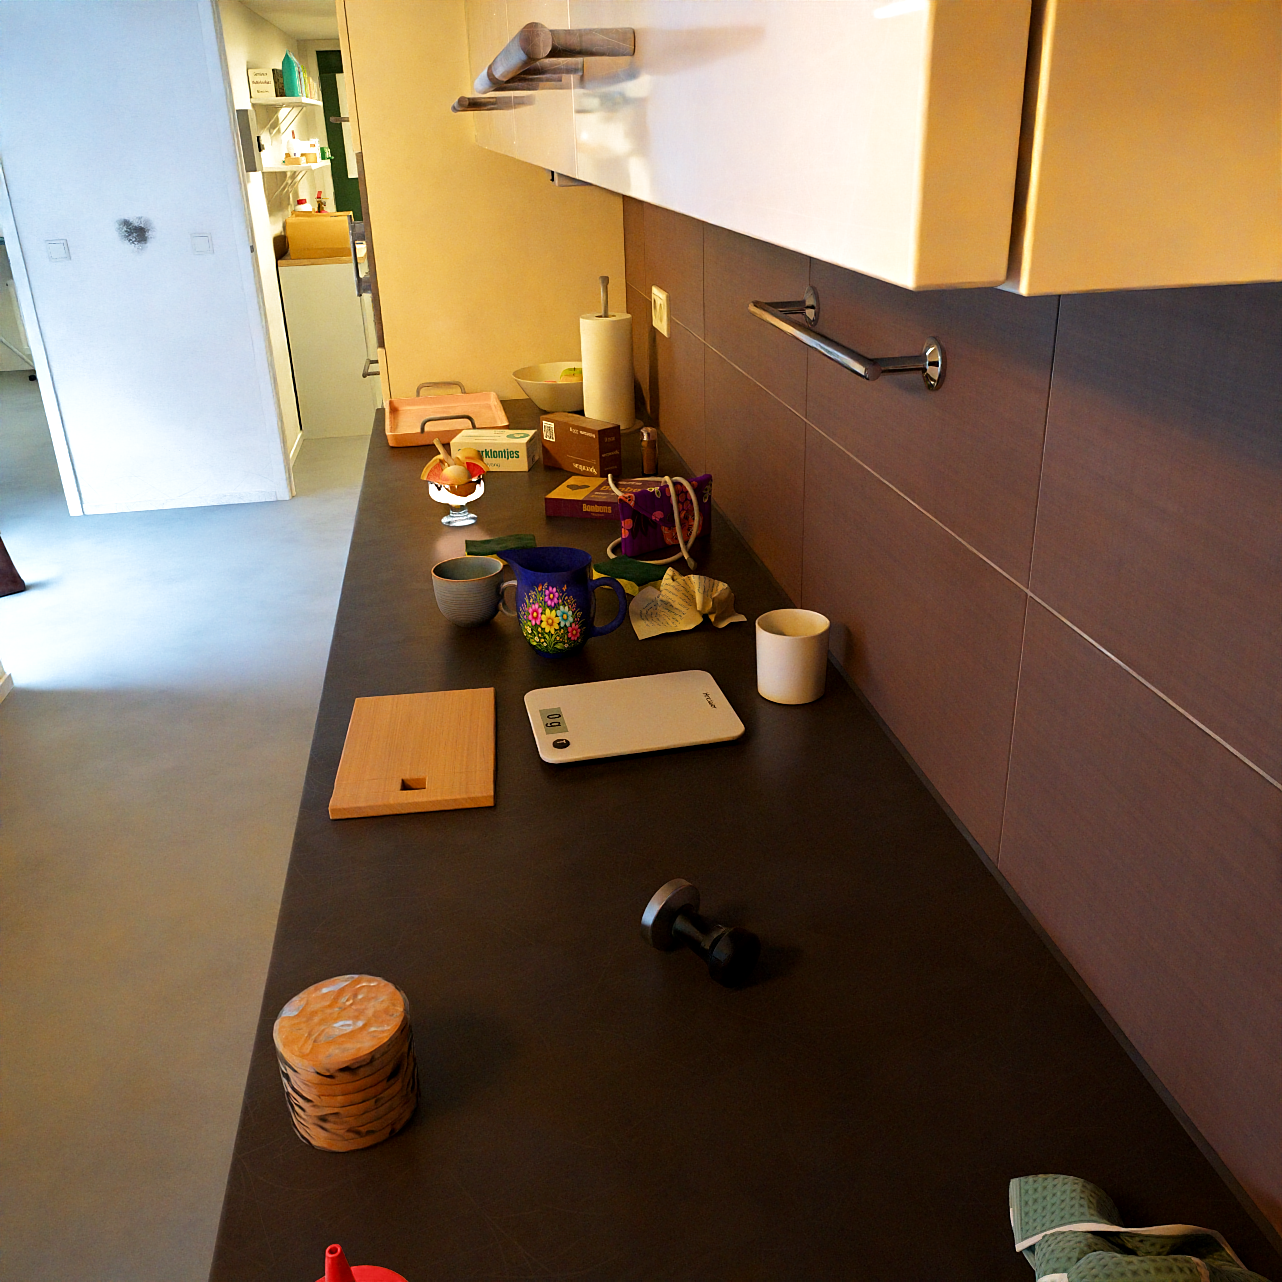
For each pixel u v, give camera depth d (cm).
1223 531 67.5
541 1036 86.0
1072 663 86.1
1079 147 19.3
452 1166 75.5
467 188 266.9
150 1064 204.4
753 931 96.3
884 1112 78.4
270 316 552.6
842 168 22.6
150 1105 195.7
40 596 417.2
